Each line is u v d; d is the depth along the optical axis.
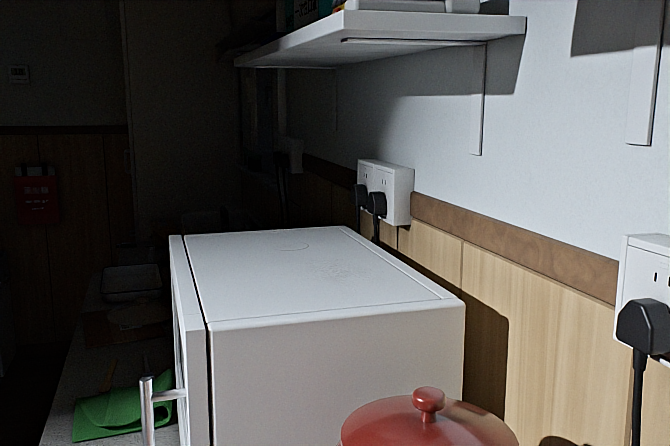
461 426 0.517
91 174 3.193
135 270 1.935
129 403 1.084
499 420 0.550
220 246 0.933
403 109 0.970
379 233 1.095
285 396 0.638
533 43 0.640
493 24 0.638
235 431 0.629
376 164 1.006
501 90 0.701
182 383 0.928
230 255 0.879
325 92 1.387
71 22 3.045
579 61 0.574
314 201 1.518
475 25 0.632
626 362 0.533
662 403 0.498
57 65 3.062
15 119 3.054
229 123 2.646
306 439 0.654
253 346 0.618
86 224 3.231
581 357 0.588
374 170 1.012
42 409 2.748
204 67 2.576
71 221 3.208
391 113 1.019
